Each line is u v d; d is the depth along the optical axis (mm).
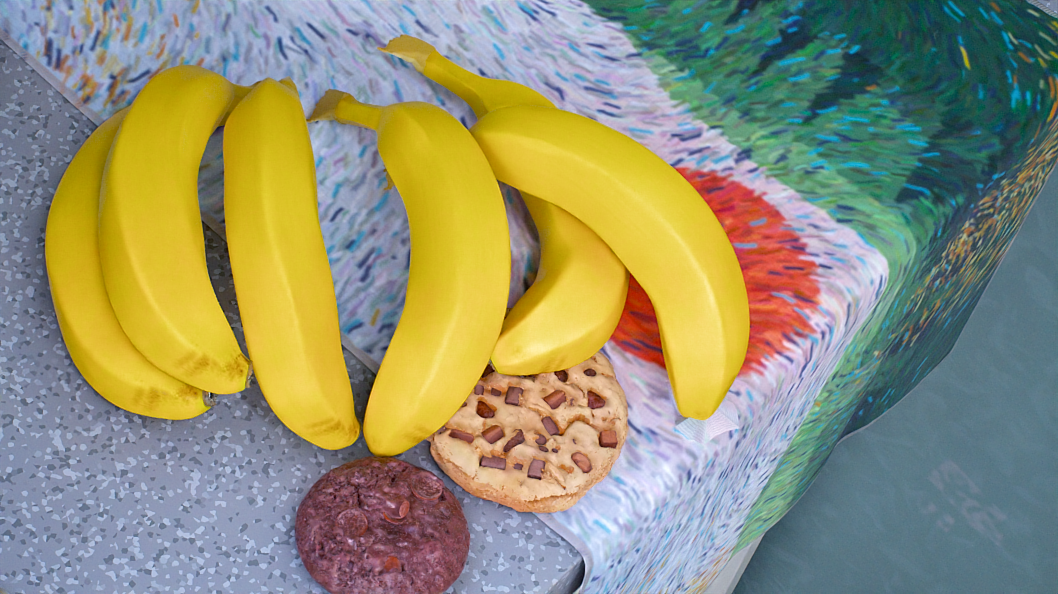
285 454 929
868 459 1538
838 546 1616
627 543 957
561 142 954
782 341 1002
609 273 956
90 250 918
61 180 945
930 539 1542
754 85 1083
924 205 1058
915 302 1134
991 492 1473
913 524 1545
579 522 935
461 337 909
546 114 966
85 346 905
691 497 1003
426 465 939
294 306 891
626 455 958
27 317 941
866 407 1267
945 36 1124
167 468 916
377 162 1017
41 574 881
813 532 1626
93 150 950
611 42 1080
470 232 923
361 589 891
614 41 1081
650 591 1070
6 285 947
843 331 1032
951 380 1439
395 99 1037
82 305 909
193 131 925
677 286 940
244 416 935
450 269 916
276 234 894
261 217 898
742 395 984
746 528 1200
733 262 948
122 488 907
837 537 1610
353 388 952
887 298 1065
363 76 1041
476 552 922
